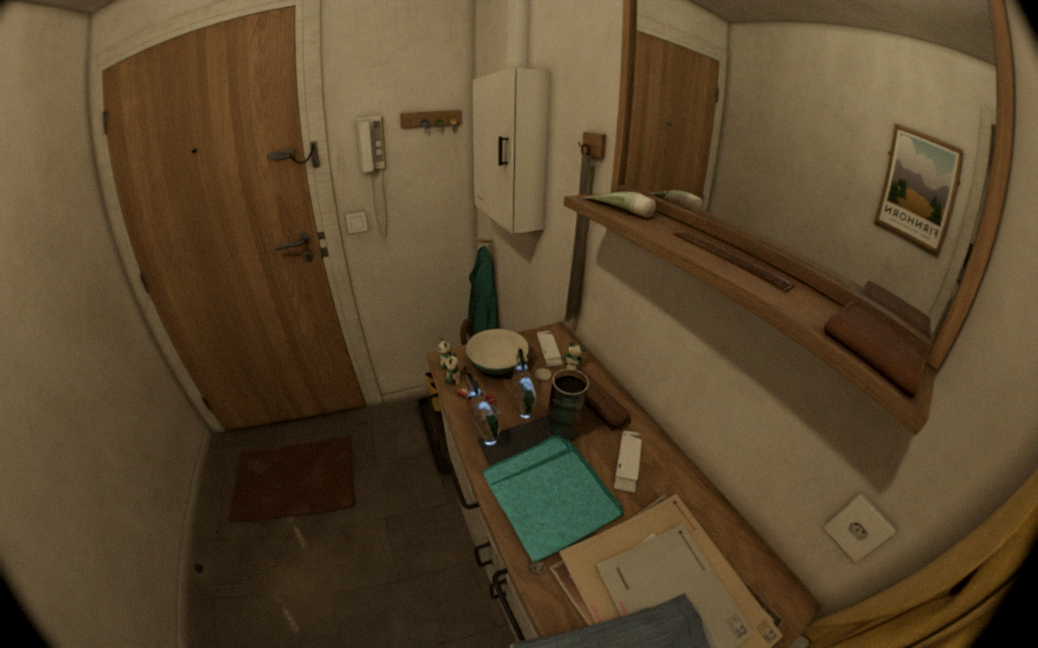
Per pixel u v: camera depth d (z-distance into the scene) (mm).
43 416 311
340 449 1529
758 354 405
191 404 1331
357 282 1492
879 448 220
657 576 353
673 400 587
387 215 1413
